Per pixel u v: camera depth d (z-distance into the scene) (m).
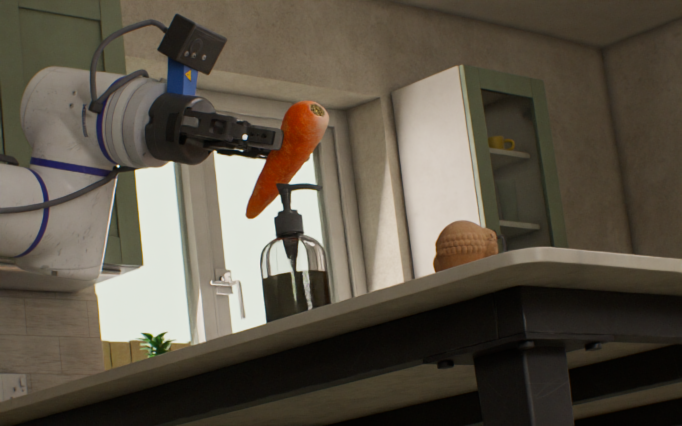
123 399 1.827
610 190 6.389
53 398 1.797
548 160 5.633
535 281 1.435
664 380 1.947
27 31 4.316
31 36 4.321
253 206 1.851
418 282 1.421
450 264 1.875
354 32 5.625
